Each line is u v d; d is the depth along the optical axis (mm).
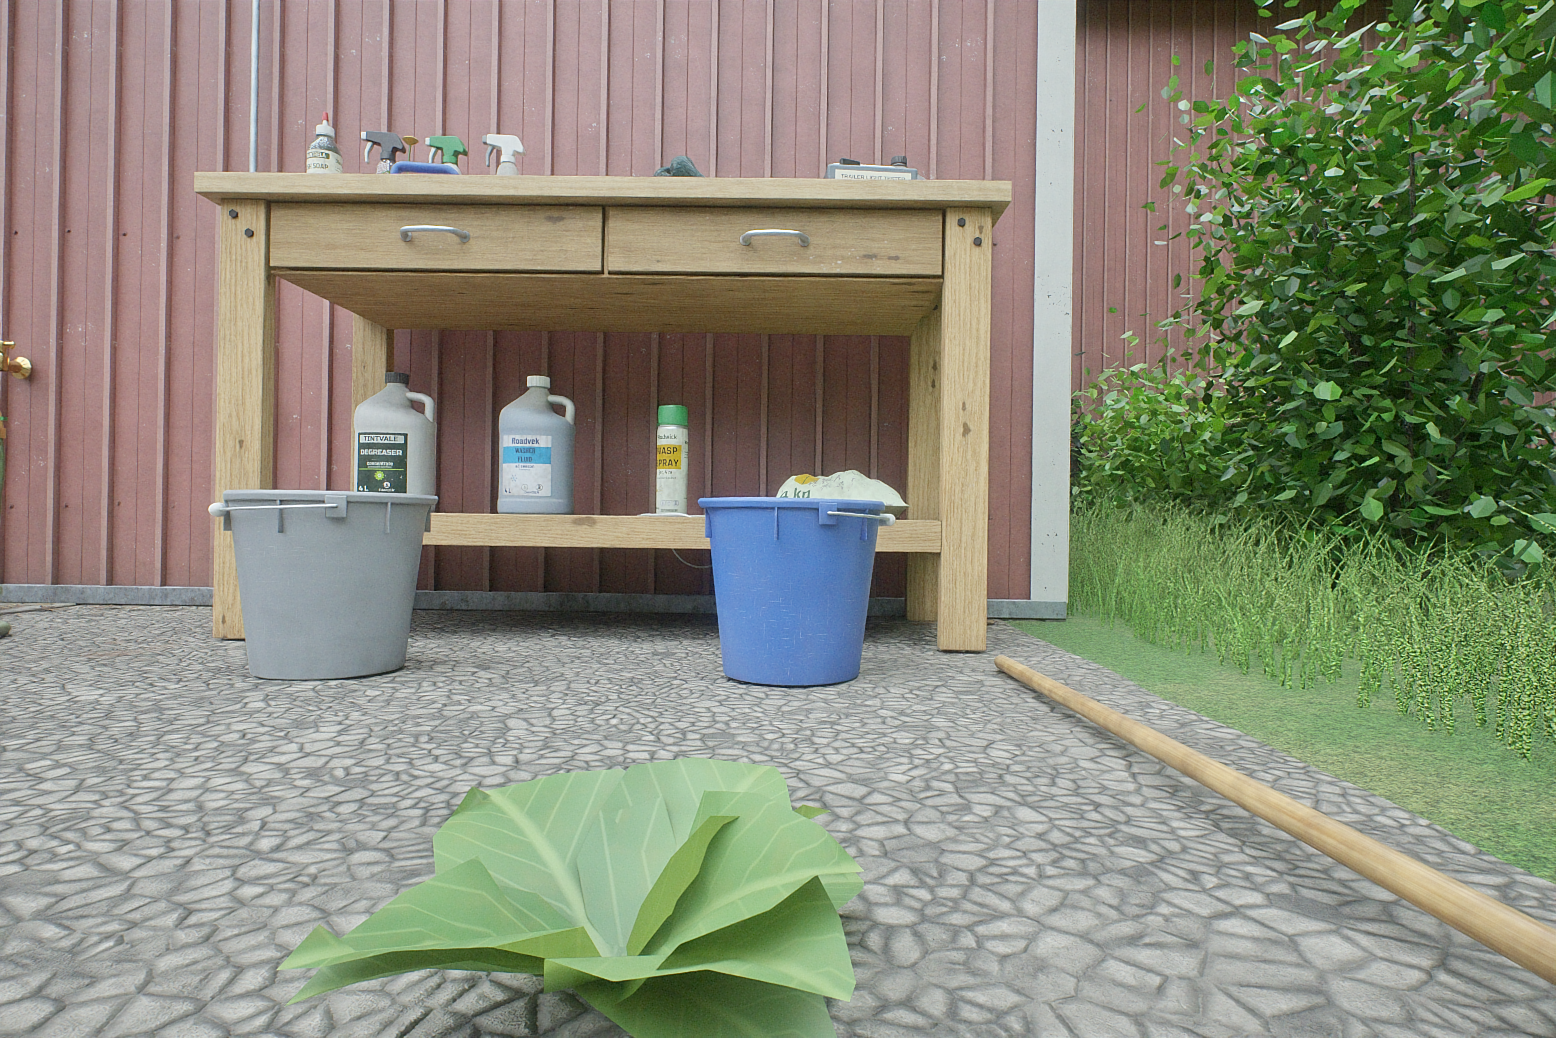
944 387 1580
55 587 2169
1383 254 2252
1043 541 2150
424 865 573
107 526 2177
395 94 2191
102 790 720
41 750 837
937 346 2061
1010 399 2173
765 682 1212
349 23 2193
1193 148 5600
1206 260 3462
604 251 1606
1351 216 2473
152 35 2197
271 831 636
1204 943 478
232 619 1588
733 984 369
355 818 665
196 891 529
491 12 2189
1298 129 2708
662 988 377
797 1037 336
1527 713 898
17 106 2199
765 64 2176
